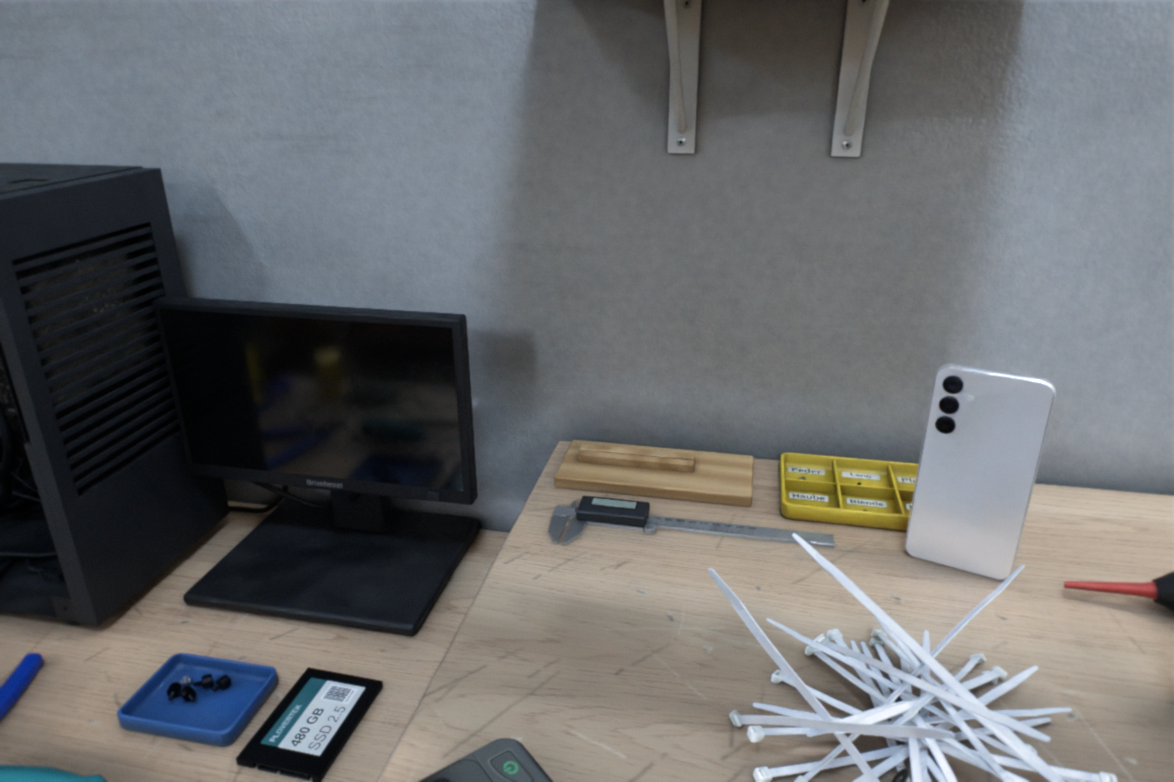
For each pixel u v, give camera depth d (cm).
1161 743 47.2
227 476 81.5
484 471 89.0
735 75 68.6
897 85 66.4
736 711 48.4
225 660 68.9
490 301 81.1
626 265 76.9
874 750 46.8
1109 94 63.6
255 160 80.5
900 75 66.1
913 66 65.6
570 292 79.0
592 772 45.5
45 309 65.3
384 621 74.0
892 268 72.0
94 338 72.1
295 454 78.6
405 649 72.4
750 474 74.8
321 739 62.1
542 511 71.2
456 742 47.5
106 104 81.5
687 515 70.5
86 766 60.7
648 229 75.1
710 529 67.9
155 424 78.6
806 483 73.3
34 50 80.9
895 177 69.1
